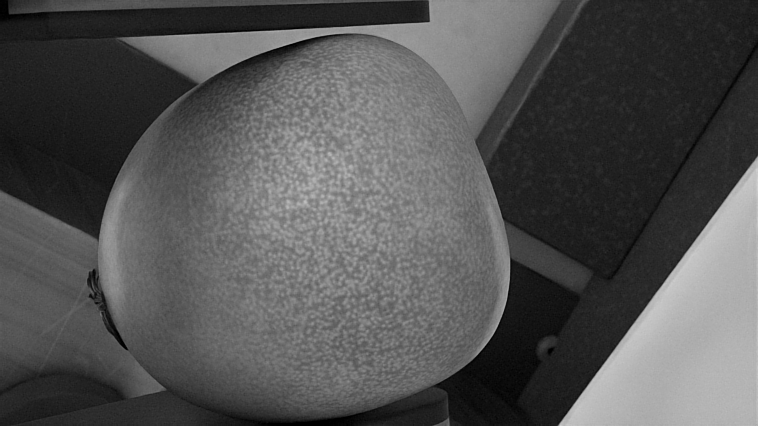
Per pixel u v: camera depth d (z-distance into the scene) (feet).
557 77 1.805
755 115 1.815
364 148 0.389
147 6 0.380
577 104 1.819
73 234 1.477
